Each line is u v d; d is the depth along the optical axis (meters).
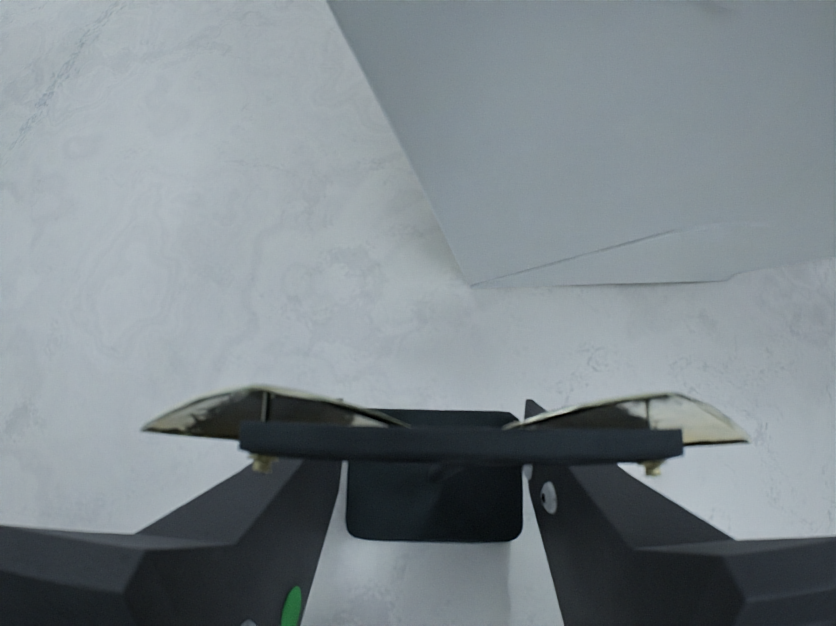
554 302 0.144
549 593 0.119
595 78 0.068
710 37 0.058
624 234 0.115
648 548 0.066
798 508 0.124
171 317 0.142
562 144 0.083
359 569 0.121
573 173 0.091
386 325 0.142
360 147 0.160
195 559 0.059
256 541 0.076
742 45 0.059
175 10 0.184
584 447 0.054
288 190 0.155
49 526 0.122
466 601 0.119
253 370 0.137
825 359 0.138
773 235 0.114
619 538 0.071
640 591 0.065
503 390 0.136
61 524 0.123
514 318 0.142
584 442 0.054
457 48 0.063
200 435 0.075
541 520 0.107
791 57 0.059
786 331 0.141
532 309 0.143
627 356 0.139
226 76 0.171
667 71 0.065
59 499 0.125
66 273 0.147
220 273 0.146
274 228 0.151
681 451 0.054
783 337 0.141
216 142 0.162
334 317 0.142
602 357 0.139
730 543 0.061
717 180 0.092
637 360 0.138
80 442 0.130
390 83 0.069
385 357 0.139
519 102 0.073
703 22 0.056
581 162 0.088
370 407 0.134
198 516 0.076
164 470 0.128
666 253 0.122
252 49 0.175
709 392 0.135
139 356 0.138
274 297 0.144
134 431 0.132
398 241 0.150
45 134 0.165
